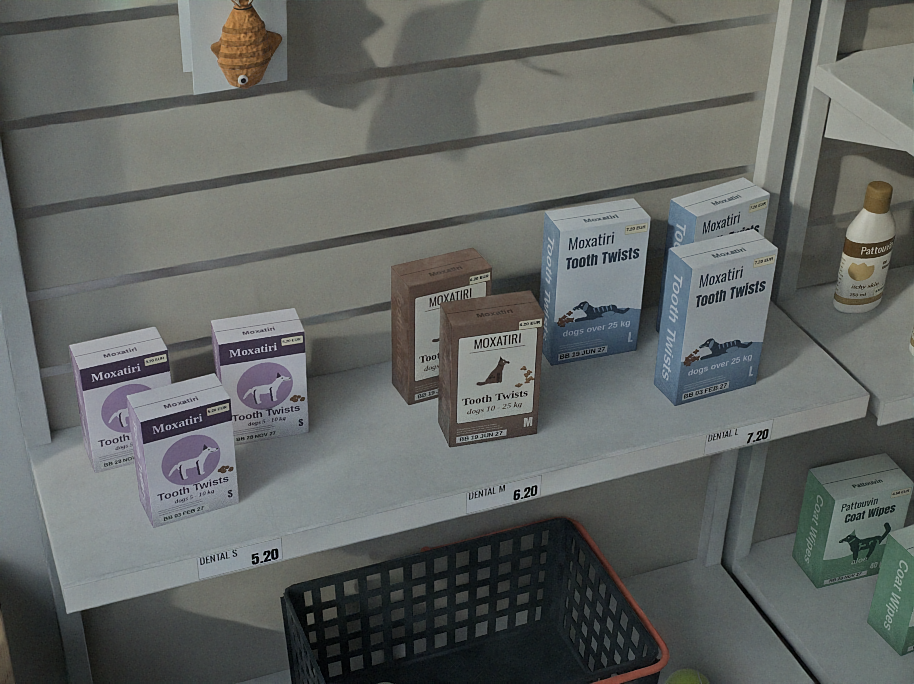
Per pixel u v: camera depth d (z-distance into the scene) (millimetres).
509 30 1616
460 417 1635
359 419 1697
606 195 1787
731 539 2211
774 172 1837
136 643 1890
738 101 1785
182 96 1513
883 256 1901
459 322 1570
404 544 1975
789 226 1897
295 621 1829
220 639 1942
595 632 1967
